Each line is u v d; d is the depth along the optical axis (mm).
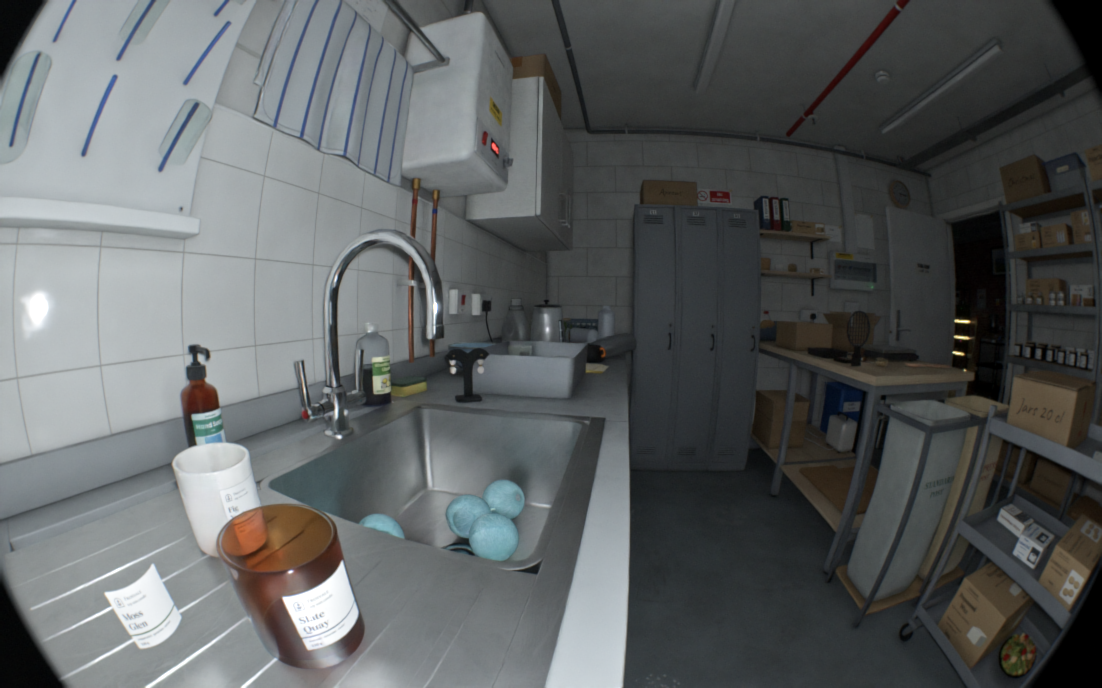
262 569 204
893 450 872
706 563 1361
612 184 2797
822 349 1671
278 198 541
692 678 748
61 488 117
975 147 1327
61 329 157
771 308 2606
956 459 665
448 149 819
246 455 246
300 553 241
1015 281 1139
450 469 749
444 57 808
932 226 2011
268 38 373
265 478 357
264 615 156
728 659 795
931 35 701
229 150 409
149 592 82
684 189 2349
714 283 2271
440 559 273
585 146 2817
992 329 3504
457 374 1157
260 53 407
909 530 712
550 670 164
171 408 341
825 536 1353
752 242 2199
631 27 1497
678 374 2351
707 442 2333
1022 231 892
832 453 1881
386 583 230
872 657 546
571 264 2901
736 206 2612
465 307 1355
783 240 2549
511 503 626
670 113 2423
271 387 552
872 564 807
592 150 2809
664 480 2260
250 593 172
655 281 2347
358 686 126
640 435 2422
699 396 2330
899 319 2148
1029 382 352
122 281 257
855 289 2376
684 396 2351
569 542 309
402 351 1006
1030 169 649
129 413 265
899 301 2143
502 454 722
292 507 310
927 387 959
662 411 2385
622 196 2788
